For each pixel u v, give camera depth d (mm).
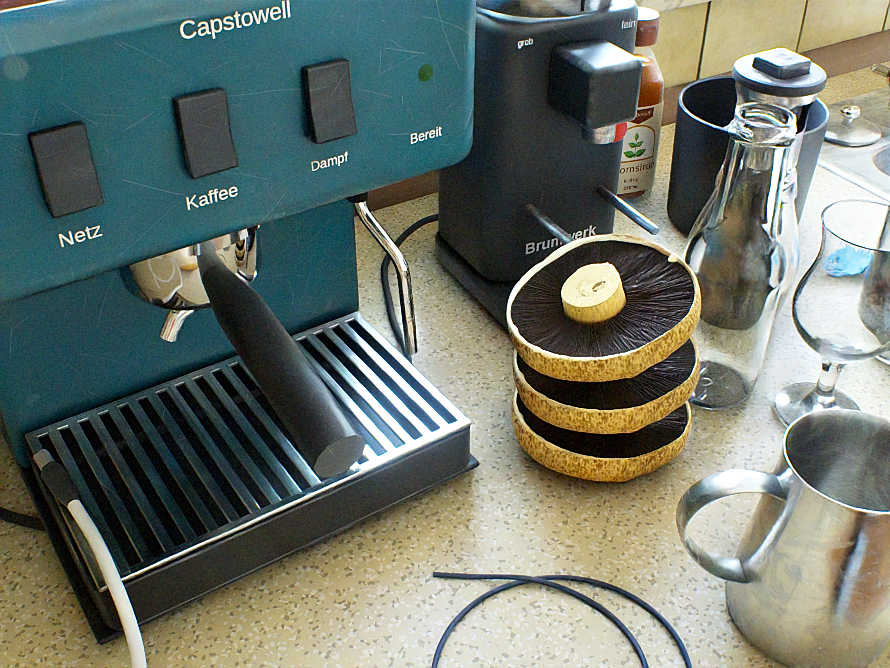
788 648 484
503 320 707
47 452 530
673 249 810
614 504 581
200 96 374
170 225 401
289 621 513
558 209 708
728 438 627
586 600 522
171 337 497
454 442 563
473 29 440
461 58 442
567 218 717
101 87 356
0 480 594
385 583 534
